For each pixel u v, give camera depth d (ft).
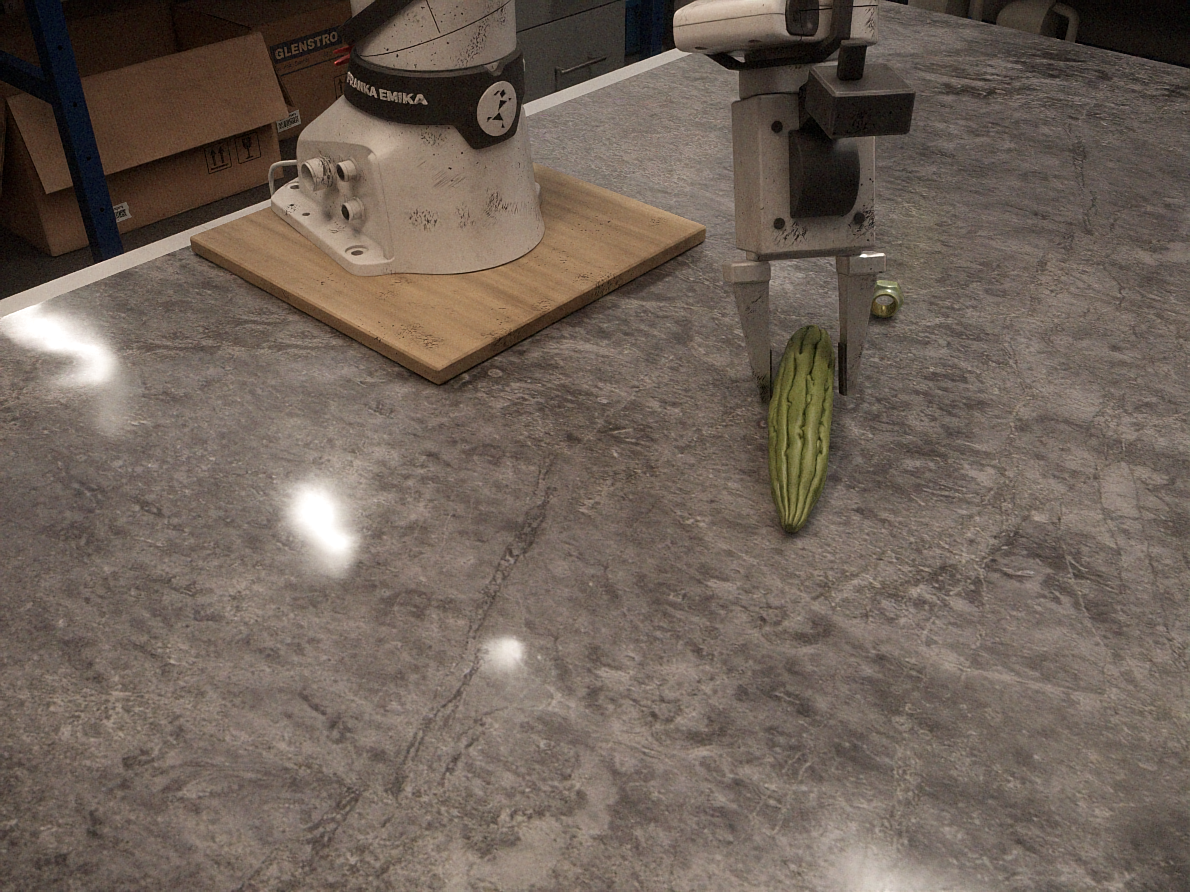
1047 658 1.837
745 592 1.954
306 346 2.573
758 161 2.156
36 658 1.820
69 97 6.723
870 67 1.951
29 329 2.623
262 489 2.166
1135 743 1.702
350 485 2.177
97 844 1.552
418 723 1.723
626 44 11.691
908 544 2.055
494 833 1.572
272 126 9.058
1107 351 2.583
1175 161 3.452
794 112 2.137
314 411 2.371
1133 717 1.742
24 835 1.562
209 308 2.705
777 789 1.633
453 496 2.153
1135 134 3.622
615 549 2.038
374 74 2.554
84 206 7.120
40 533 2.060
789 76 2.120
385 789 1.628
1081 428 2.344
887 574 1.992
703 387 2.453
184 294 2.757
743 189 2.278
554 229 2.949
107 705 1.745
